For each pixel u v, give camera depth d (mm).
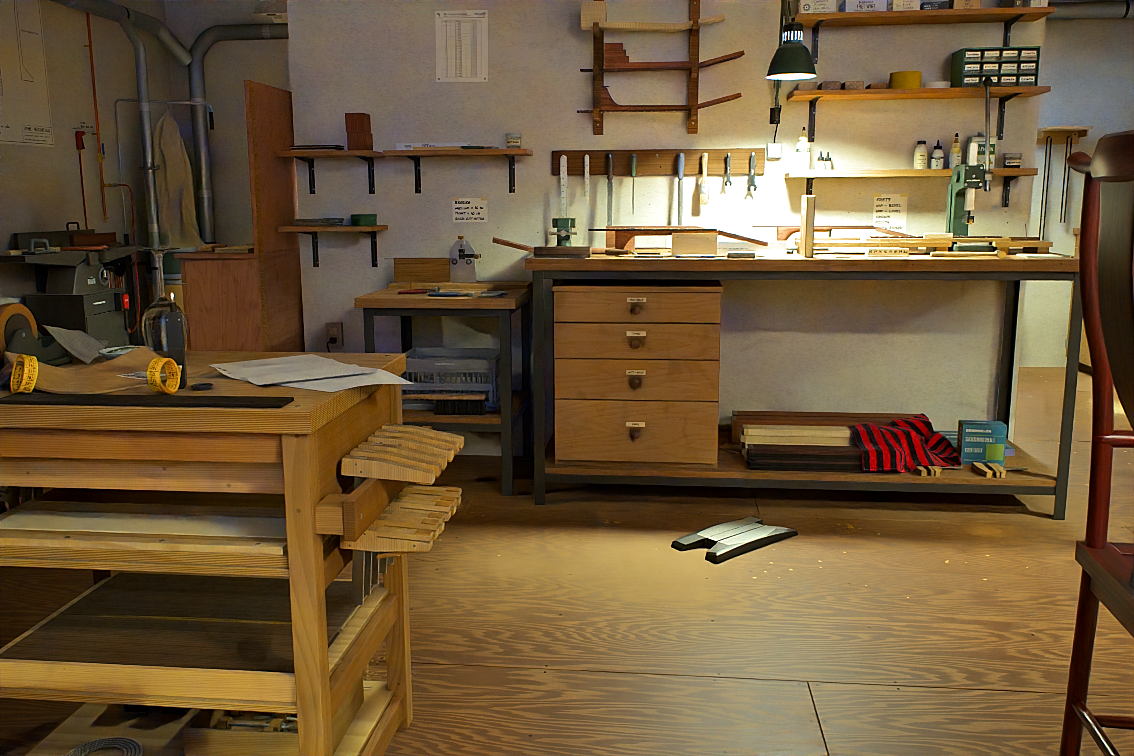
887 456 3472
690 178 4018
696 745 2026
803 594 2791
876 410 4100
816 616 2644
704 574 2944
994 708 2165
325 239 4234
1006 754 1986
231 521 1700
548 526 3383
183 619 1869
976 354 4014
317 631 1539
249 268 3905
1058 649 2444
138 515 1736
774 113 3887
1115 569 1653
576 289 3493
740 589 2829
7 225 5121
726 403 4165
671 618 2638
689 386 3513
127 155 6248
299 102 4142
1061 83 6143
